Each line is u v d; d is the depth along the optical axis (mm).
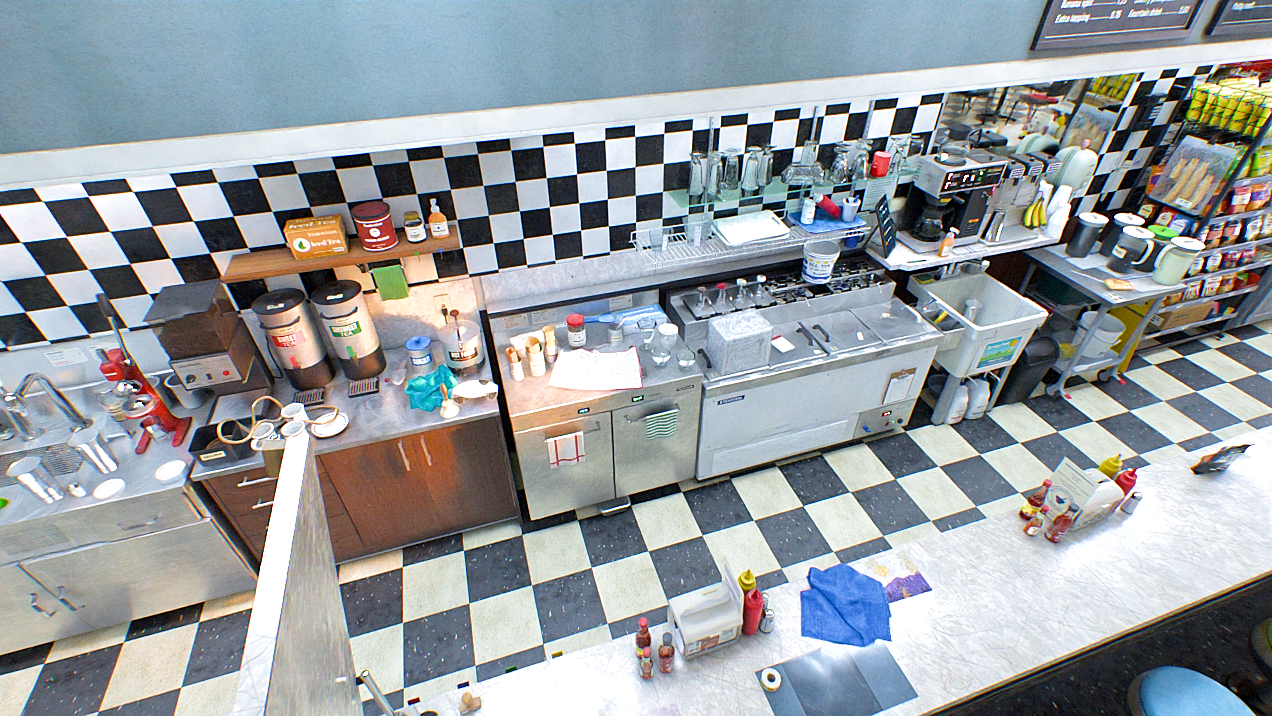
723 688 1815
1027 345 3689
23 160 1835
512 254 2846
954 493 3340
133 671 2586
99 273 2334
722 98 2426
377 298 2759
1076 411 3863
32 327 2374
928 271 3852
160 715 2448
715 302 3173
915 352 3207
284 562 883
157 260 2374
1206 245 3741
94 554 2380
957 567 2137
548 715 1756
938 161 3124
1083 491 2163
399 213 2562
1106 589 2069
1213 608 2796
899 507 3265
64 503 2248
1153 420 3796
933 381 4055
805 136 2966
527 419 2613
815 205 3242
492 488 2929
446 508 2910
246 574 2707
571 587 2894
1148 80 3465
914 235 3409
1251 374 4154
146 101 1844
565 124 2290
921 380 3384
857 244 3447
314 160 2336
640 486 3153
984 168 3109
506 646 2669
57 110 1790
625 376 2761
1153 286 3526
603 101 2283
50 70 1731
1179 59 3080
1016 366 3742
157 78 1819
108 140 1872
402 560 3013
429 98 2088
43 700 2494
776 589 2071
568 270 2991
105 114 1831
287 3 1810
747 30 2295
